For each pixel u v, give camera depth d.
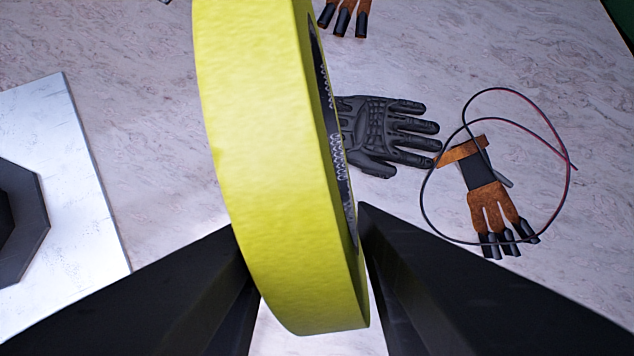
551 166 0.538
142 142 0.509
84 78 0.520
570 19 0.584
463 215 0.517
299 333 0.083
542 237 0.518
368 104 0.510
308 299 0.069
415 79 0.550
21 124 0.495
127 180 0.498
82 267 0.467
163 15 0.544
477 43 0.567
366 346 0.478
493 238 0.495
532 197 0.527
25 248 0.458
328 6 0.543
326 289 0.067
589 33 0.581
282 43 0.057
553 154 0.541
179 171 0.504
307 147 0.056
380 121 0.504
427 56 0.558
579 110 0.556
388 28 0.562
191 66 0.533
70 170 0.488
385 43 0.557
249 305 0.074
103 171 0.498
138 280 0.053
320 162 0.056
